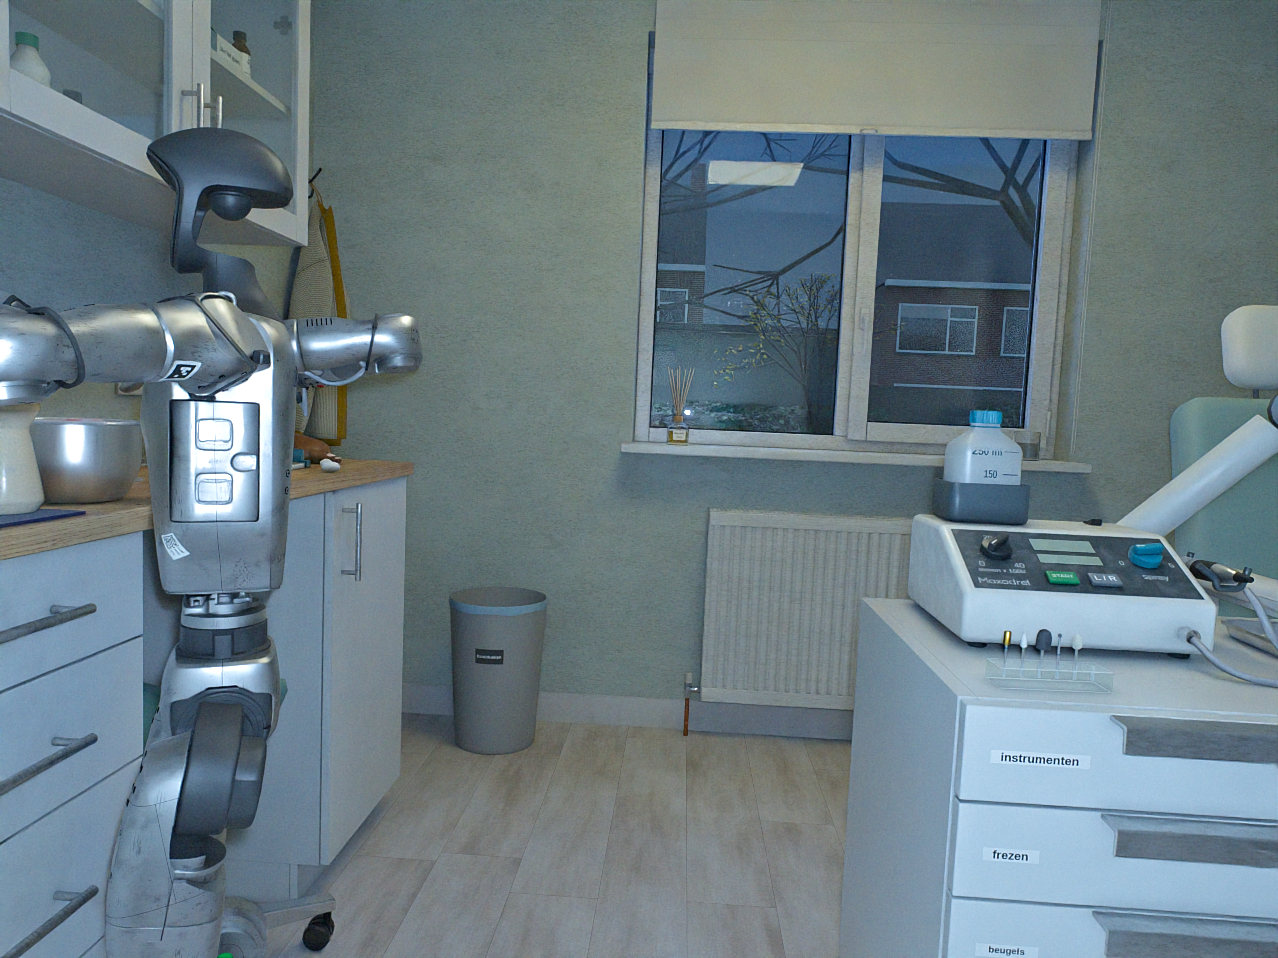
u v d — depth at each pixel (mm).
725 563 2725
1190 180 2652
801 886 1930
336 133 2789
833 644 2730
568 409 2815
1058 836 764
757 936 1736
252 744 856
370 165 2790
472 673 2561
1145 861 762
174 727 887
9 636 837
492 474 2845
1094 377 2713
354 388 2850
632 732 2821
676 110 2706
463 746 2613
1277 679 849
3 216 1556
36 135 1283
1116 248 2679
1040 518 2756
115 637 1057
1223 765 751
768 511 2767
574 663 2879
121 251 1882
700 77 2694
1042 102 2642
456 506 2861
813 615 2727
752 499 2803
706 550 2825
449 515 2864
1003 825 766
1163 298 2683
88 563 1002
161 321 719
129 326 689
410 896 1825
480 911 1782
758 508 2804
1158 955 737
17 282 1596
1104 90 2598
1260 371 1910
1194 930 743
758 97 2688
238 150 873
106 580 1035
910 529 2683
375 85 2770
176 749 820
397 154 2783
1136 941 737
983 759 763
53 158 1407
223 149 866
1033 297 2819
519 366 2813
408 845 2036
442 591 2886
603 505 2832
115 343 677
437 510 2865
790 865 2019
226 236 2025
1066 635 933
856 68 2665
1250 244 2656
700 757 2638
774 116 2690
